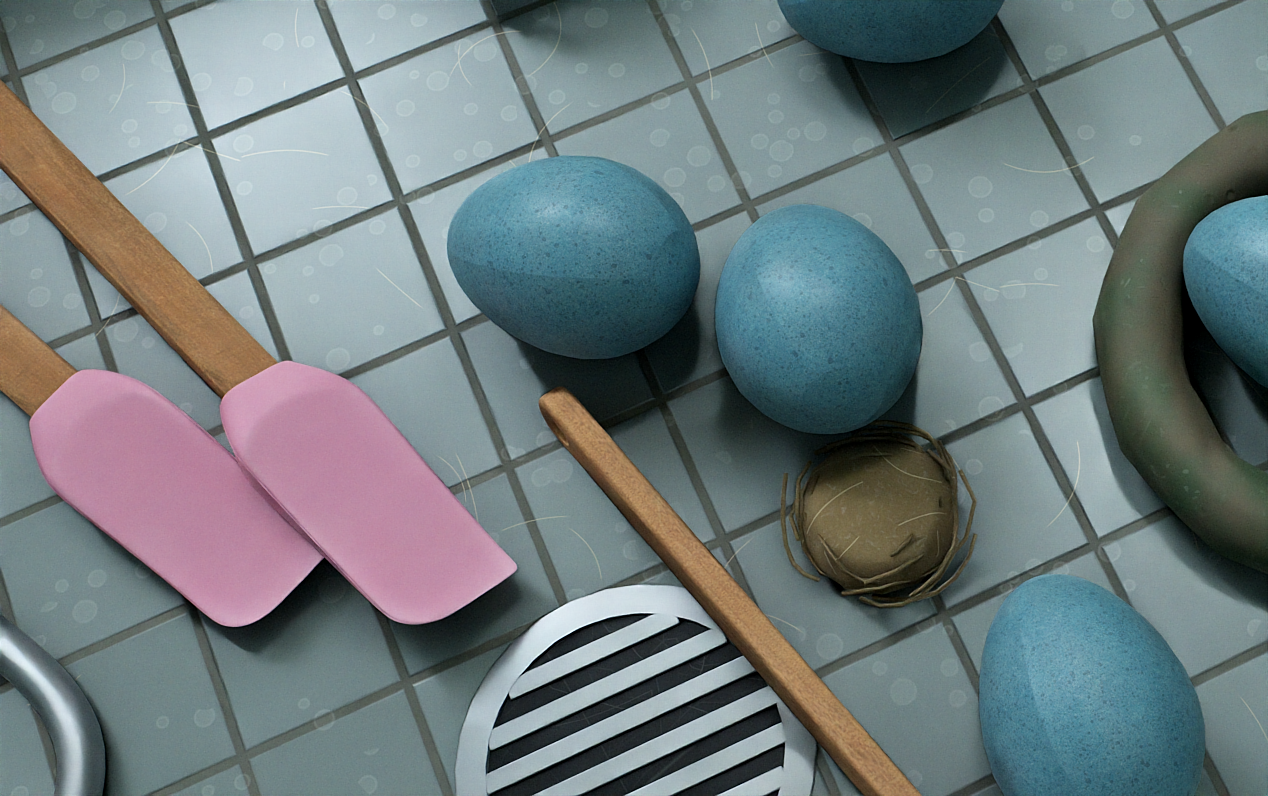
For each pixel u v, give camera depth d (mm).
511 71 537
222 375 482
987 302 514
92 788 457
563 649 480
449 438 499
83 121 530
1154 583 488
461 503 493
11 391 487
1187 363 509
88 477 476
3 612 481
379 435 482
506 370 506
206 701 474
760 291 451
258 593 473
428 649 479
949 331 511
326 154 527
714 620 474
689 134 531
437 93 534
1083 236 522
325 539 464
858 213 523
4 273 513
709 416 502
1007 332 511
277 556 477
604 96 534
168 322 488
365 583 461
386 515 474
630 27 542
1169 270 492
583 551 489
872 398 459
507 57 538
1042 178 528
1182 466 472
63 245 516
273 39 539
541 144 529
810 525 479
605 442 479
